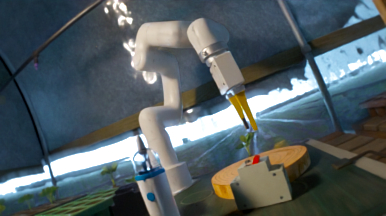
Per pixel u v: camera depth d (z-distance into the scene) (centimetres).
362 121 56.6
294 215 20.8
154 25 57.7
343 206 17.1
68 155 112.6
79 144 106.3
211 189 47.7
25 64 69.1
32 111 113.2
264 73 79.5
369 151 26.2
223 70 44.0
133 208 30.6
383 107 46.6
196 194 47.7
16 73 71.3
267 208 26.0
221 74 44.1
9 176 84.9
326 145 44.5
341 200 18.5
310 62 71.4
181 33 52.3
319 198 21.8
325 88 68.6
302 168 33.7
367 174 20.3
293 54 76.3
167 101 73.2
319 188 24.4
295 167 32.9
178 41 53.3
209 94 85.9
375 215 12.5
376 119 49.5
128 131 97.9
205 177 64.9
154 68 65.9
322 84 69.1
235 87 43.8
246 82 81.5
